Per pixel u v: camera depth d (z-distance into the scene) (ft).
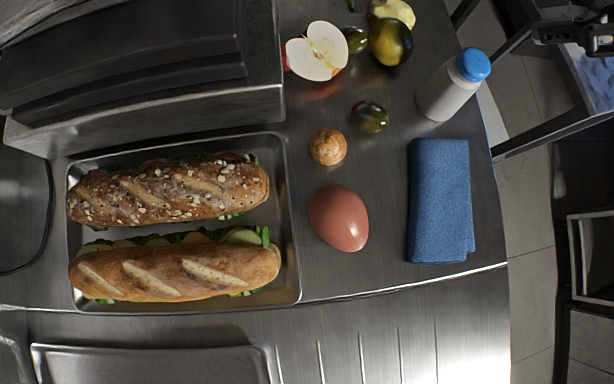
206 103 0.829
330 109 1.165
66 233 0.953
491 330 1.093
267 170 1.101
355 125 1.164
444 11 1.294
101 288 0.821
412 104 1.197
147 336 0.990
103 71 0.599
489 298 1.111
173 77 0.714
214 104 0.845
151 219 0.897
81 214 0.858
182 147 1.054
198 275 0.850
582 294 3.574
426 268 1.109
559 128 1.695
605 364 2.803
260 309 1.047
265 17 0.830
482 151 1.196
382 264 1.099
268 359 1.019
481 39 4.740
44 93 0.596
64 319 0.960
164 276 0.826
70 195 0.861
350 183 1.131
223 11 0.603
